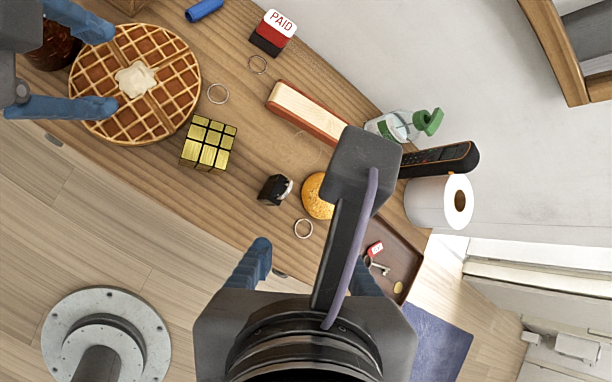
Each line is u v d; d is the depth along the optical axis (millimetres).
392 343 103
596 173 343
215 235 369
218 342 101
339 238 100
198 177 360
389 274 508
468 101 391
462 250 2005
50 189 843
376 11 333
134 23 303
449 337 1926
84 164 910
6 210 753
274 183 364
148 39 317
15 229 768
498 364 2447
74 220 886
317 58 455
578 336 2110
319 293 102
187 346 1065
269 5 403
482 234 778
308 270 433
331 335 91
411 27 329
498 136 417
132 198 998
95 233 923
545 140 362
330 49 440
